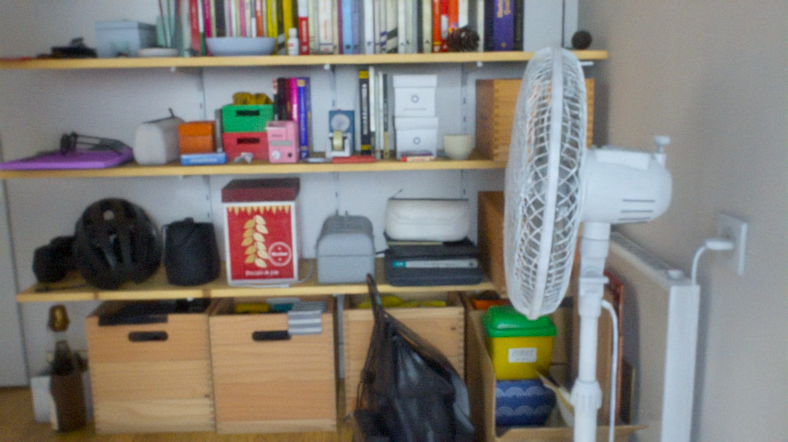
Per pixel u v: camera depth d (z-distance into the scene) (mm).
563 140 1055
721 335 1216
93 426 1897
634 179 1053
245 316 1787
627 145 1636
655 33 1463
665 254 1439
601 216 1077
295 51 1728
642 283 1389
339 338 2155
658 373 1321
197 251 1829
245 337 1797
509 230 1031
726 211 1189
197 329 1810
